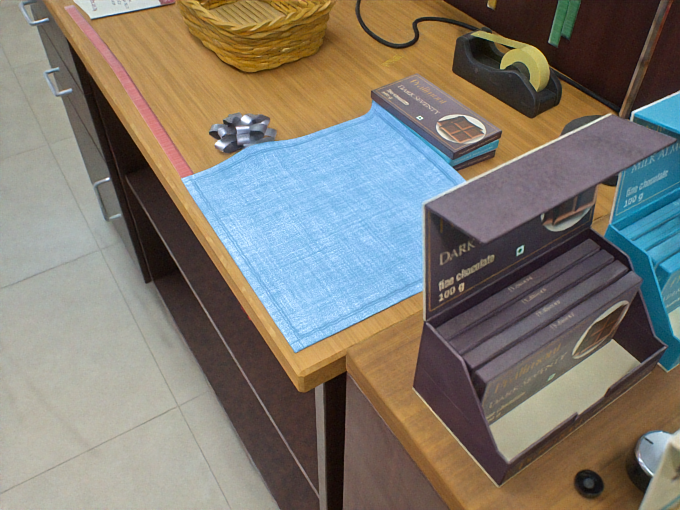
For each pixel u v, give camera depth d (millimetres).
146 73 903
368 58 931
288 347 576
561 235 472
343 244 664
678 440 280
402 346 517
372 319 599
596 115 804
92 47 956
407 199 712
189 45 958
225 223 685
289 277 632
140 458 1396
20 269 1784
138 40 970
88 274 1772
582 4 840
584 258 479
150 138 795
